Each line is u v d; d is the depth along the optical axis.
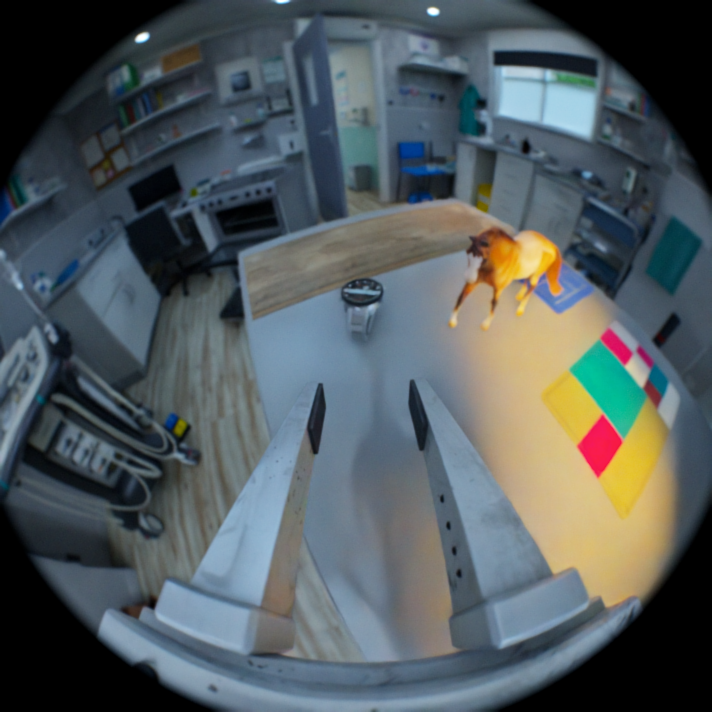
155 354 1.549
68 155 0.747
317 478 0.216
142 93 0.872
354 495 0.204
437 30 1.175
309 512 0.195
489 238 0.184
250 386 1.304
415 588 0.143
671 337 0.651
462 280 0.382
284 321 0.355
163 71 0.755
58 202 0.791
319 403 0.109
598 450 0.183
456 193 2.444
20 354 0.303
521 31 0.644
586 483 0.167
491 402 0.246
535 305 0.334
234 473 0.998
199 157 1.667
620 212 0.677
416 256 0.434
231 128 1.544
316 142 1.796
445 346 0.301
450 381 0.269
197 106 1.280
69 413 0.474
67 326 0.849
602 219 0.812
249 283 0.431
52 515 0.405
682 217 0.324
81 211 1.109
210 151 1.677
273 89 1.461
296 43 1.048
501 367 0.272
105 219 1.506
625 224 0.689
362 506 0.196
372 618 0.128
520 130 1.574
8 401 0.219
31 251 0.594
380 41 1.285
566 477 0.178
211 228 1.367
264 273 0.446
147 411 1.147
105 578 0.407
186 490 0.934
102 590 0.342
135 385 1.374
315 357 0.308
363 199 3.034
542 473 0.188
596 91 0.629
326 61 0.960
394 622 0.124
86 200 1.163
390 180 2.691
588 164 1.165
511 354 0.282
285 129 1.829
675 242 0.389
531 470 0.192
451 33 1.192
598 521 0.137
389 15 0.967
